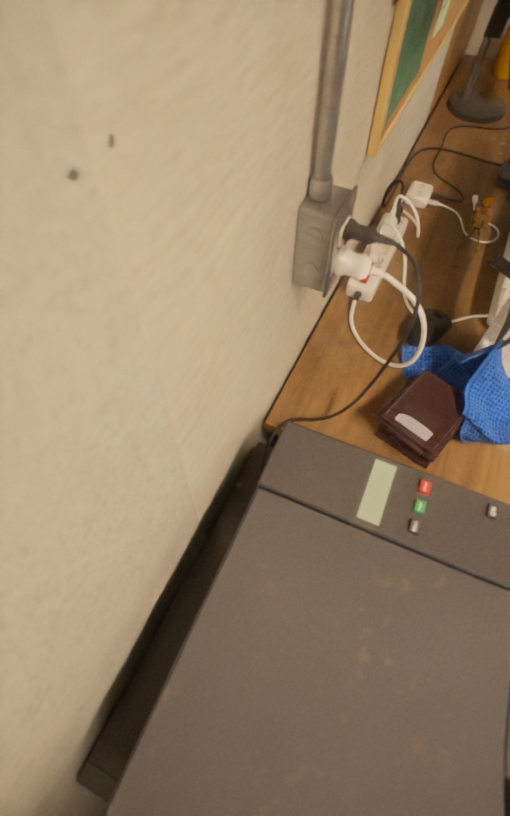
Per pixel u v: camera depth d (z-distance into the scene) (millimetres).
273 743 427
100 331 273
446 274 932
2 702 326
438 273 933
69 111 197
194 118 281
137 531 438
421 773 419
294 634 475
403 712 442
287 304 635
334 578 505
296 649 468
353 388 782
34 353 230
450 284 917
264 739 428
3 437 232
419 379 726
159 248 299
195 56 261
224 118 313
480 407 697
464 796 413
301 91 414
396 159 1033
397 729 435
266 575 504
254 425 717
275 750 424
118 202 247
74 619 383
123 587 459
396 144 962
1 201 183
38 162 192
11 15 168
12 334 213
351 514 542
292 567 509
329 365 806
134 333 307
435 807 408
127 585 467
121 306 283
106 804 737
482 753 428
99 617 430
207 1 256
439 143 1184
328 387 782
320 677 456
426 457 680
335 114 454
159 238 294
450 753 427
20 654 323
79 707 467
